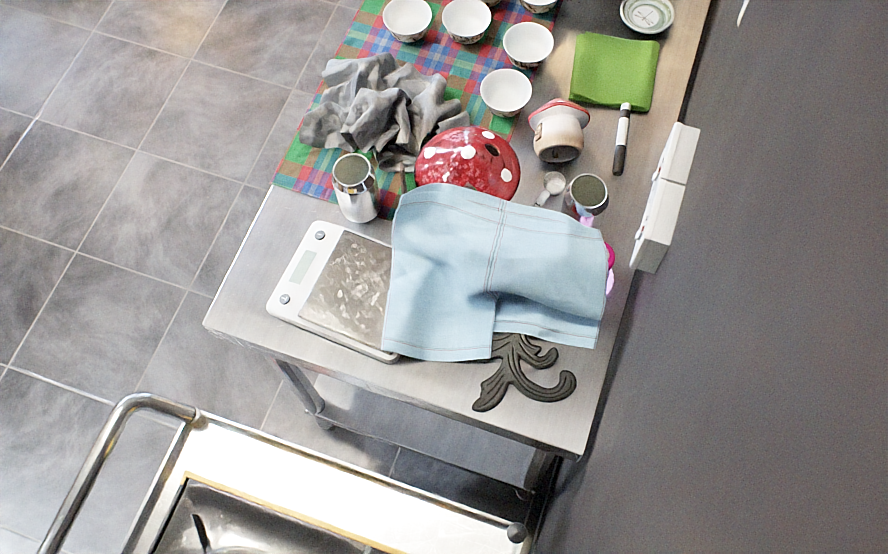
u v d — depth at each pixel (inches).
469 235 42.60
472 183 43.16
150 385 76.73
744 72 28.91
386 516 40.62
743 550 11.97
